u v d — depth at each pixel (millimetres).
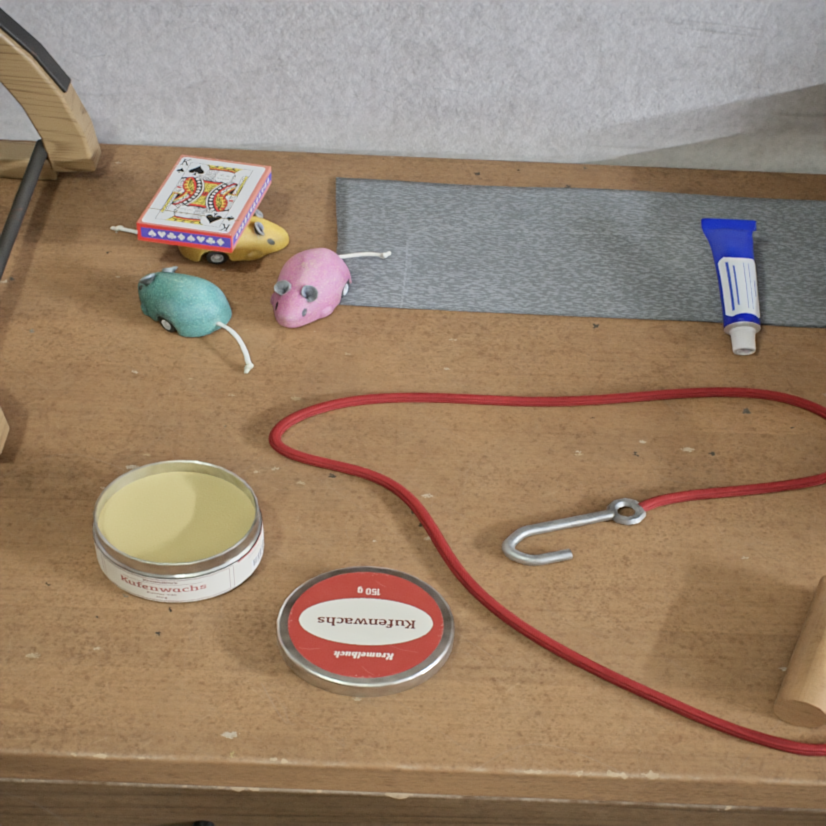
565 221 1171
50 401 1027
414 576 923
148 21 1151
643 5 1130
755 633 917
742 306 1079
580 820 894
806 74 1173
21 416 1017
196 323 1062
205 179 1119
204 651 894
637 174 1220
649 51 1160
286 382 1047
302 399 1037
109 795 884
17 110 1217
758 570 950
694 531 970
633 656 903
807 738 869
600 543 960
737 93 1188
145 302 1082
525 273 1130
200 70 1184
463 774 850
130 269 1121
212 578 904
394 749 854
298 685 881
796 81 1178
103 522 921
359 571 923
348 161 1218
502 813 890
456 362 1066
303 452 996
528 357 1072
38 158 1152
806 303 1119
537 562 942
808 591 940
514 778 853
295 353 1067
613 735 865
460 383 1052
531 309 1104
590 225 1169
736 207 1191
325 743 855
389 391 1045
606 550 957
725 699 885
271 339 1076
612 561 951
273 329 1083
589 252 1148
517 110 1206
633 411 1040
